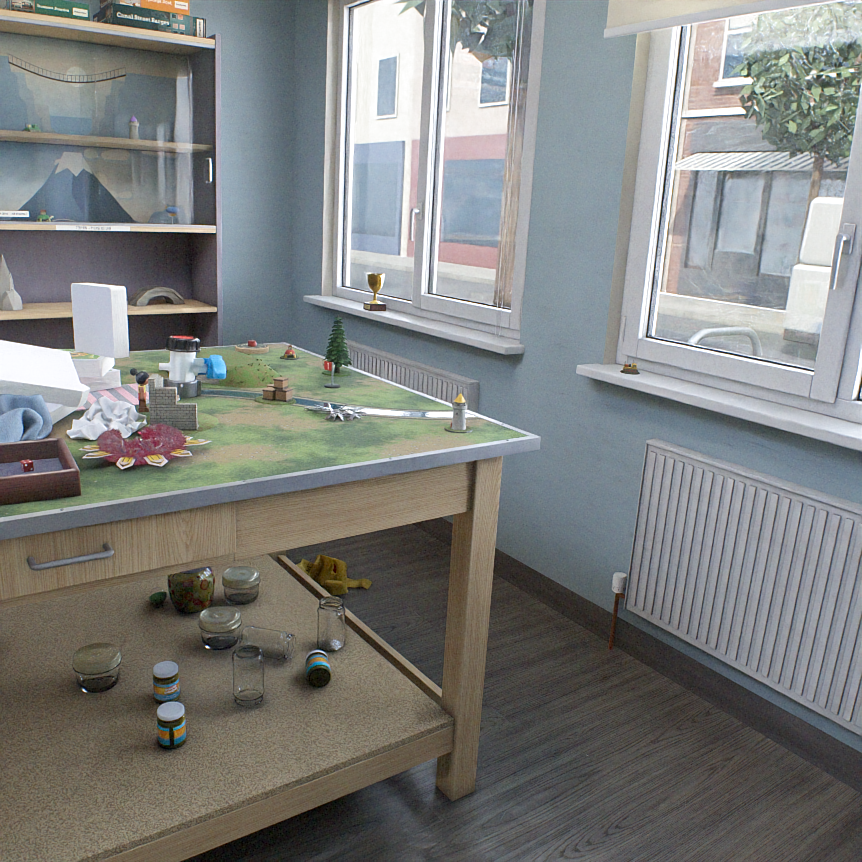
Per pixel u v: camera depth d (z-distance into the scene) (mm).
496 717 2190
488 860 1690
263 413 1711
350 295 3865
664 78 2227
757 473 2069
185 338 1793
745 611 2123
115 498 1186
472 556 1688
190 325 3981
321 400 1852
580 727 2164
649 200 2325
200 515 1294
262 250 4114
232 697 1835
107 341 1787
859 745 1942
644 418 2398
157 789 1527
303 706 1818
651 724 2190
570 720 2192
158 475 1295
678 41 2208
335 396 1898
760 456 2089
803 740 2067
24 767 1557
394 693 1889
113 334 1770
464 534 1693
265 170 4012
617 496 2524
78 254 3591
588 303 2530
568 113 2499
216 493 1252
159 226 3435
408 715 1808
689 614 2276
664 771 1999
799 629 1992
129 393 1810
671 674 2416
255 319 4189
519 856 1705
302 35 3852
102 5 3321
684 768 2013
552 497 2774
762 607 2075
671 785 1948
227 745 1669
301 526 1433
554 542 2792
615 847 1741
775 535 2027
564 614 2778
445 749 1812
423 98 3165
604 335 2490
